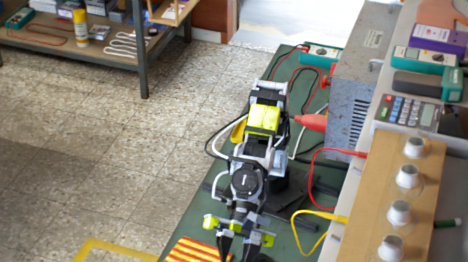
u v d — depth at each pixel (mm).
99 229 2984
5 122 3555
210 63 4004
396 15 2157
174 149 3403
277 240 1824
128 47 3724
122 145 3423
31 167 3289
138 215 3052
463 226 1268
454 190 1342
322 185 1965
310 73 2436
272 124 1587
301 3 4576
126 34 3829
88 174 3255
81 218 3034
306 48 2459
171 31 3882
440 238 1244
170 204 3107
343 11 4498
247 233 1514
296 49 2558
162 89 3797
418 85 1565
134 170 3281
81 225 3001
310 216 1894
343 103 1933
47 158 3341
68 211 3066
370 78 1885
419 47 1709
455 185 1353
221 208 1914
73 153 3372
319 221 1879
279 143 1788
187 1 3537
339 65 1933
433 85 1554
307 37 4241
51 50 3735
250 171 1468
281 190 1921
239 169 1472
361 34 2065
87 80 3856
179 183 3214
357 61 1950
